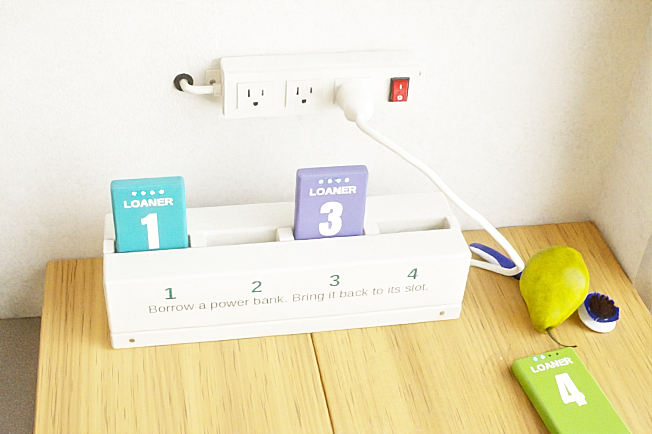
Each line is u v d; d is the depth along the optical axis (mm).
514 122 926
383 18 826
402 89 834
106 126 845
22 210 886
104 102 829
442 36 848
